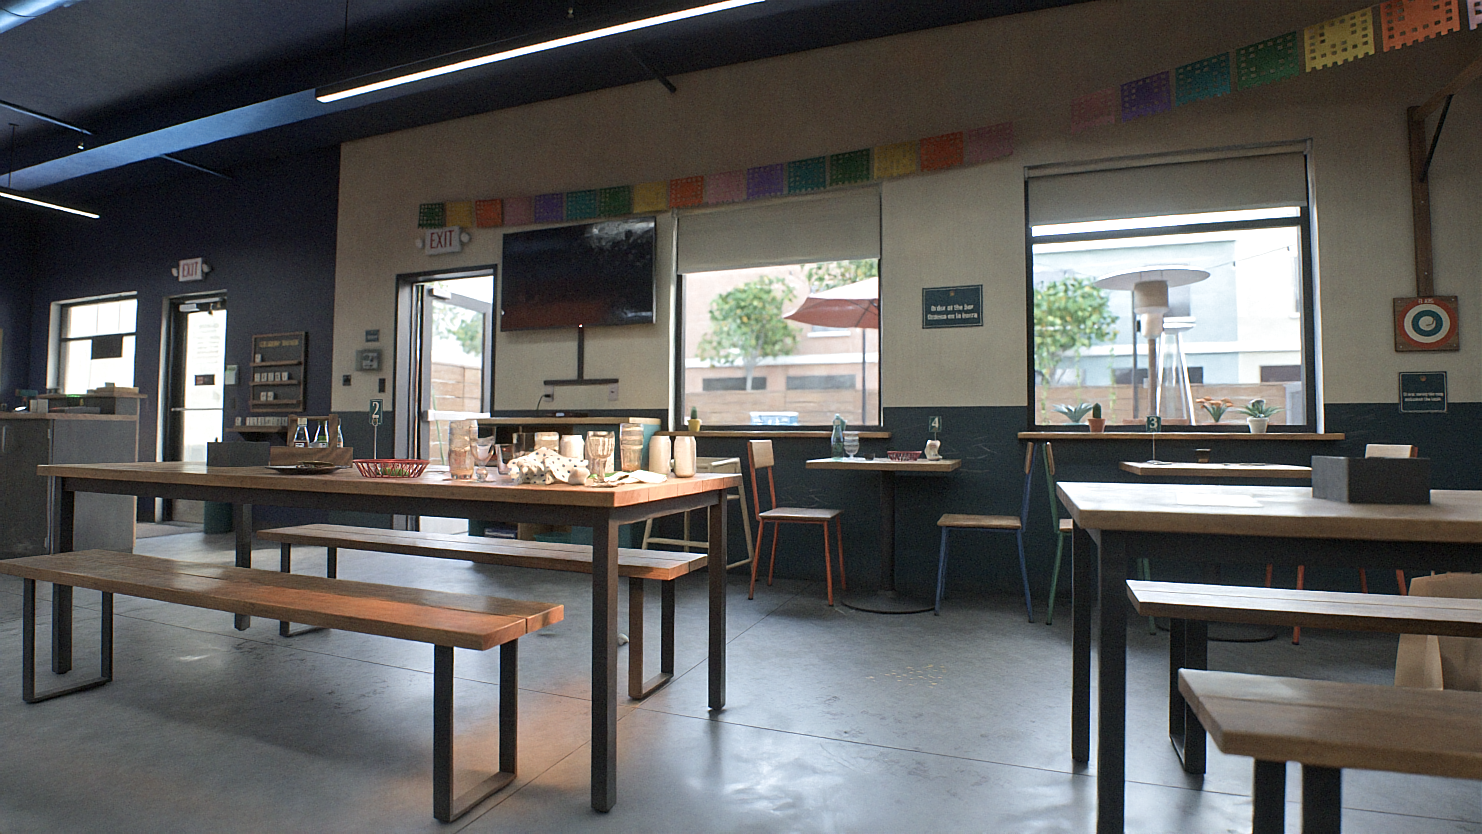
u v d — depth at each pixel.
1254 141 3.618
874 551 4.238
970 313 4.090
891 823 1.607
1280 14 3.589
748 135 4.622
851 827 1.591
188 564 2.241
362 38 4.334
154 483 2.284
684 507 2.061
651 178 4.862
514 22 3.956
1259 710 1.095
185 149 6.005
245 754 1.894
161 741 1.952
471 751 1.958
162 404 6.717
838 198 4.461
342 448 2.492
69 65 4.545
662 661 2.589
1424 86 3.358
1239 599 1.861
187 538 5.715
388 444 5.609
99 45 4.318
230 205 6.415
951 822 1.610
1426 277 3.312
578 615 3.477
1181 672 1.285
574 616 3.456
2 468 4.449
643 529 4.523
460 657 2.792
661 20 3.173
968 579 4.045
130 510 4.681
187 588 1.897
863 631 3.227
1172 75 3.764
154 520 6.648
